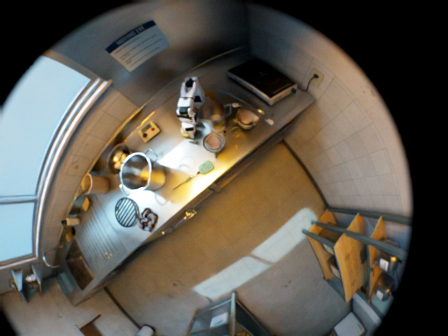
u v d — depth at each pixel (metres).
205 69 0.579
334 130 0.495
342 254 0.645
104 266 0.905
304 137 0.878
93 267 0.953
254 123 0.561
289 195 1.316
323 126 0.574
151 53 0.330
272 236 1.391
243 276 1.492
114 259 0.864
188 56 0.441
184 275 1.672
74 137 0.483
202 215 1.570
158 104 0.688
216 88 0.619
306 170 1.204
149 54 0.331
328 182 0.928
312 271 1.255
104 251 0.884
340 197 0.836
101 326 1.422
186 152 0.689
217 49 0.439
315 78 0.306
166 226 0.913
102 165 0.809
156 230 0.765
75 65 0.181
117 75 0.357
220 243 1.539
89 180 0.748
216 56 0.498
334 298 1.106
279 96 0.497
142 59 0.342
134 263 1.858
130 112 0.629
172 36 0.270
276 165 1.332
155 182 0.634
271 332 1.401
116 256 0.855
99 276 0.941
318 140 0.731
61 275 1.076
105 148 0.711
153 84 0.535
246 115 0.550
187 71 0.553
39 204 0.561
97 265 0.931
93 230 0.906
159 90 0.599
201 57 0.477
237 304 1.355
